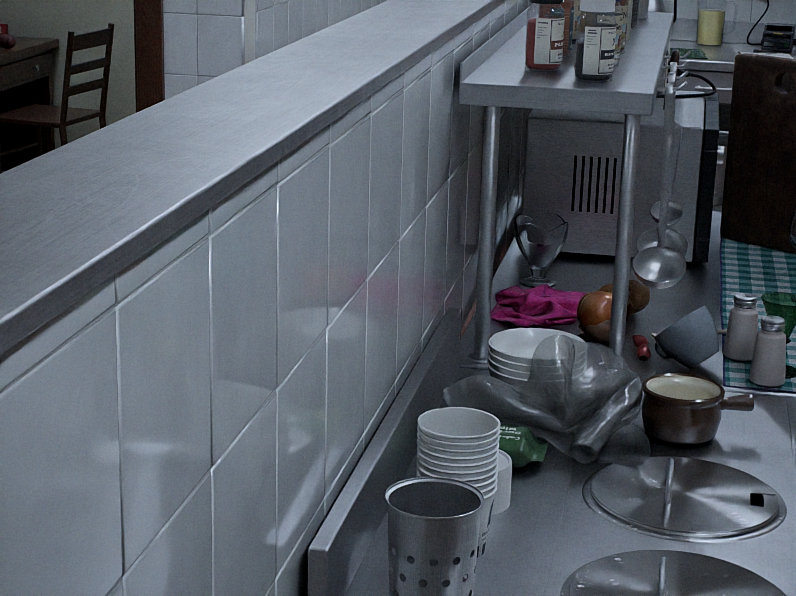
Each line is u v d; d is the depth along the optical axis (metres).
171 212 1.096
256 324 1.381
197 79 5.082
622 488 1.997
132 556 1.103
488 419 1.821
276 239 1.426
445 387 2.339
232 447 1.336
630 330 2.689
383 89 1.856
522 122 3.411
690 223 3.080
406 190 2.064
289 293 1.488
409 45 2.035
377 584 1.739
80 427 0.985
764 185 3.243
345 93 1.628
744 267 3.118
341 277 1.711
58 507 0.960
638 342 2.573
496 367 2.264
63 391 0.953
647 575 1.758
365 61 1.873
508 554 1.822
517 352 2.355
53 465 0.947
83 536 1.006
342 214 1.690
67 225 1.043
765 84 3.196
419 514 1.705
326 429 1.700
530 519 1.919
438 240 2.372
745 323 2.513
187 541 1.230
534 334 2.361
